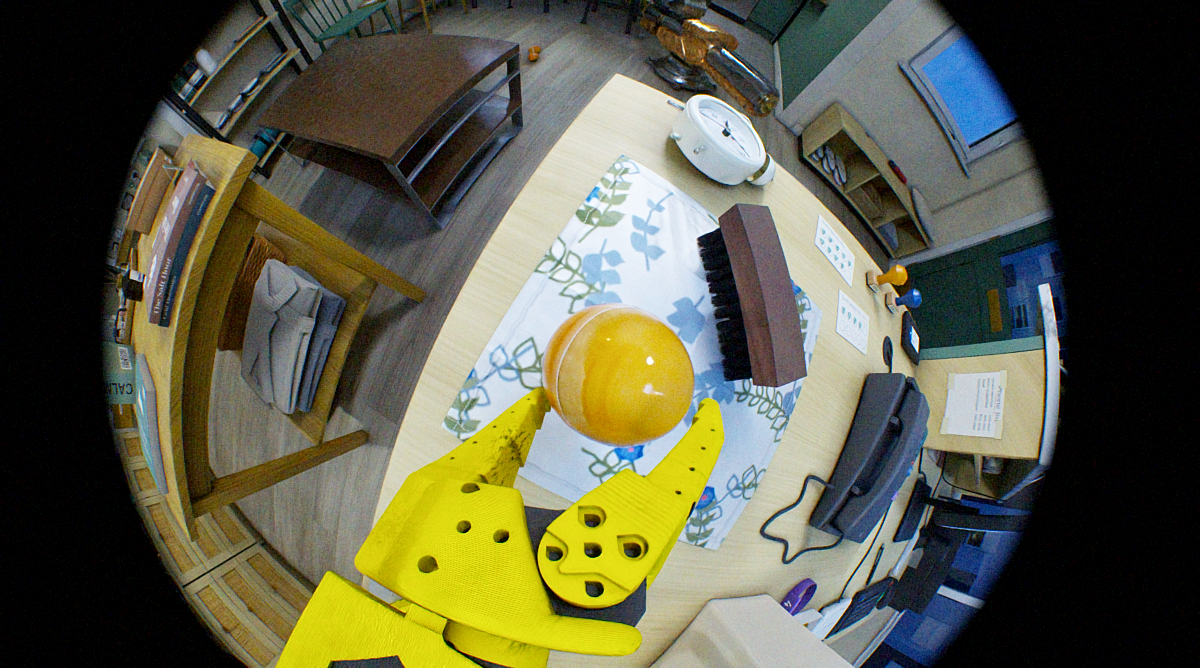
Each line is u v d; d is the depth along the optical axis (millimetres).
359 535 743
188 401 117
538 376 186
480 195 967
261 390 416
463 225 946
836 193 1283
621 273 202
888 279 219
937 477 288
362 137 491
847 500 180
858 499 165
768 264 156
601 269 200
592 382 78
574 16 1199
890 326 257
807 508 207
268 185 803
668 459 73
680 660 143
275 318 434
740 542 194
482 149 989
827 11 570
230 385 675
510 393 182
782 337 152
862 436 198
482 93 848
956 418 150
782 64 1329
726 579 188
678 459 73
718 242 193
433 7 1018
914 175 827
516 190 987
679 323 204
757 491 201
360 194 896
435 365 179
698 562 187
